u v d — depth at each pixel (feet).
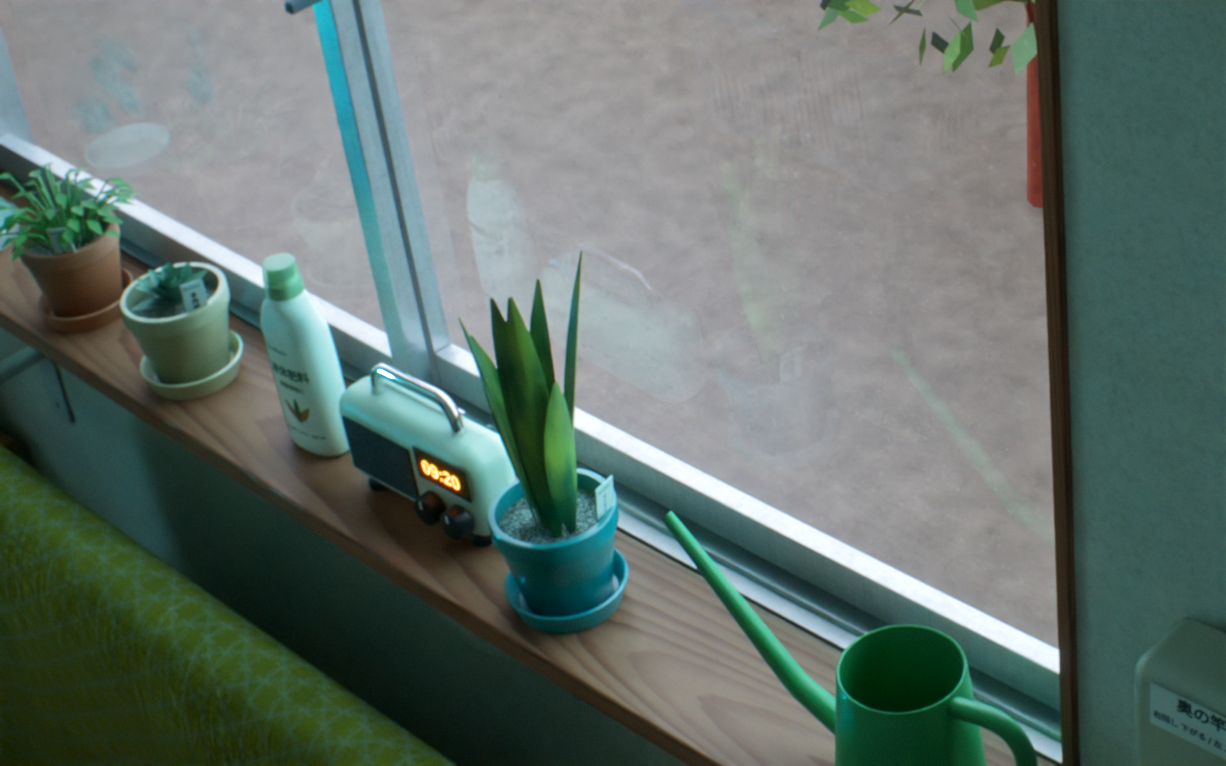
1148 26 3.770
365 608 7.153
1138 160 3.934
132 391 6.853
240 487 7.391
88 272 7.062
